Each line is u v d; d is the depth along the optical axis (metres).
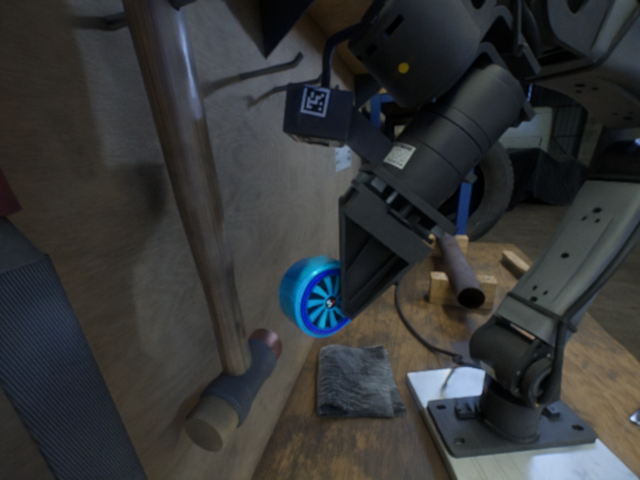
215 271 0.183
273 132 0.358
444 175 0.195
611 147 0.320
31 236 0.128
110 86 0.159
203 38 0.229
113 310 0.166
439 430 0.359
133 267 0.178
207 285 0.186
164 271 0.201
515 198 5.054
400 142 0.206
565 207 5.004
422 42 0.156
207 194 0.170
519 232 3.846
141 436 0.189
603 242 0.291
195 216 0.168
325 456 0.360
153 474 0.200
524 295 0.324
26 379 0.094
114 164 0.163
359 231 0.213
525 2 0.186
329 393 0.423
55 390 0.102
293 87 0.182
